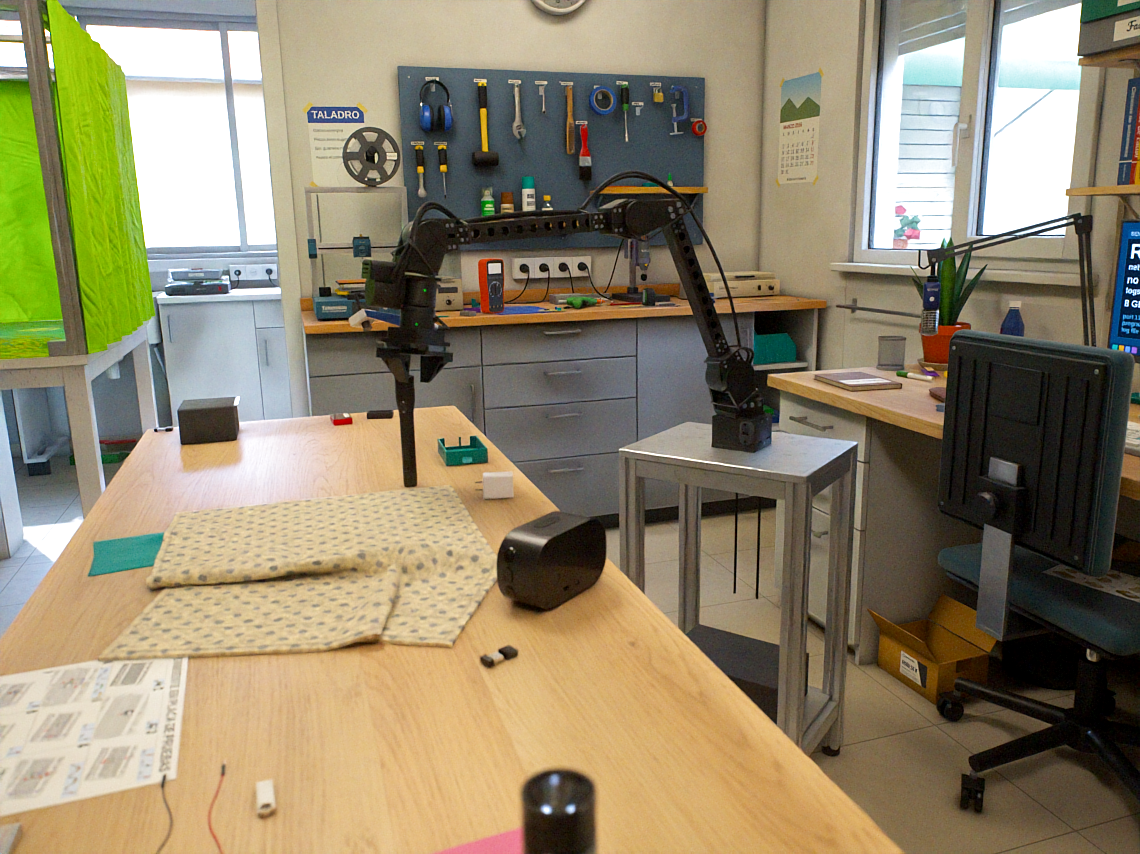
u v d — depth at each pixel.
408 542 1.108
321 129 3.346
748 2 3.773
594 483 3.386
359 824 0.640
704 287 1.700
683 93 3.700
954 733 2.060
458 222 1.473
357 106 3.369
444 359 1.469
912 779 1.893
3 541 3.281
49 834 0.636
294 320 3.447
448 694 0.818
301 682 0.845
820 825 0.630
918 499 2.336
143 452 1.763
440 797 0.669
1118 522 2.357
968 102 2.744
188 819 0.649
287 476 1.569
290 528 1.276
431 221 1.389
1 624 2.738
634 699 0.804
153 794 0.679
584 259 3.730
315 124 3.336
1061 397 1.538
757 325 4.000
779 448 1.803
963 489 1.781
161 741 0.749
